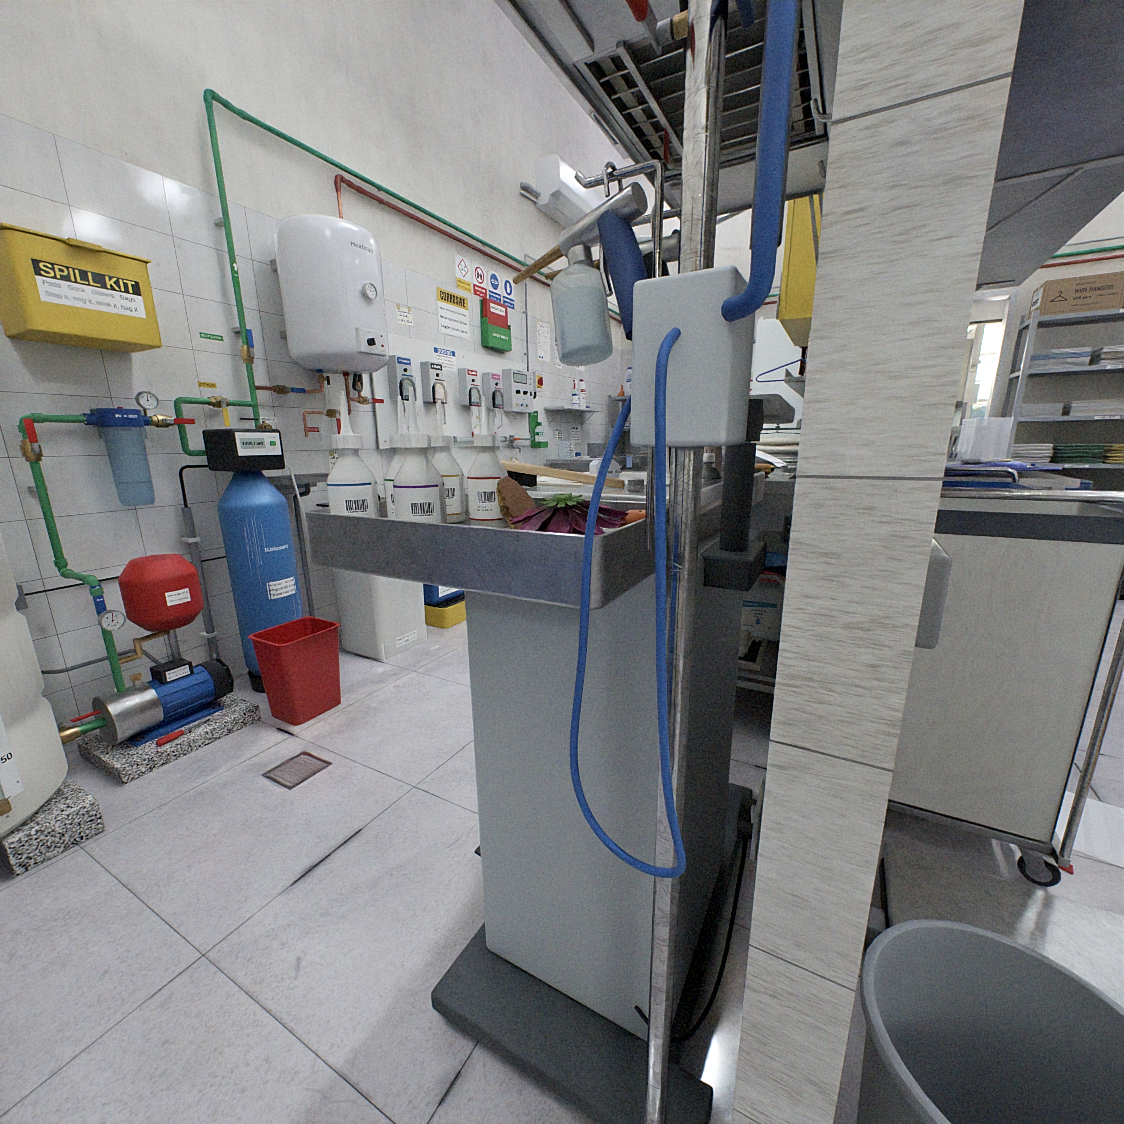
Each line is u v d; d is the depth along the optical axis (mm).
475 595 789
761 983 440
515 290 3801
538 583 474
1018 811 1155
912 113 273
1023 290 3936
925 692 1192
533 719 787
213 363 2081
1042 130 781
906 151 277
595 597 452
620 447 5822
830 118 606
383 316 2281
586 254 466
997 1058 667
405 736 1824
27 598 1675
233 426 2175
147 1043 895
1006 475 1904
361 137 2554
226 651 2251
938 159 272
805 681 366
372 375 2738
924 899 1063
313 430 2499
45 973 1017
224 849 1324
